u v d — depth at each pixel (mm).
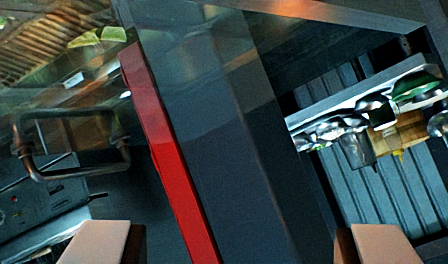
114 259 93
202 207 1352
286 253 1269
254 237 1298
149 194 3454
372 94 2574
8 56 819
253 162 1293
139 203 3377
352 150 3085
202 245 1347
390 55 3709
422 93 2628
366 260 94
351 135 3085
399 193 3812
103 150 3330
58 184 3246
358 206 3939
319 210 1376
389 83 2512
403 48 2466
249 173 1298
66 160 3217
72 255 94
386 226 102
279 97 4028
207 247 1342
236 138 1308
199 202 1357
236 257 1319
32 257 3383
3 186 3389
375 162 3223
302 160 3977
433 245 3632
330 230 3914
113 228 101
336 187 3984
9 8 677
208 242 1341
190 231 1359
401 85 2482
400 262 93
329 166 3999
